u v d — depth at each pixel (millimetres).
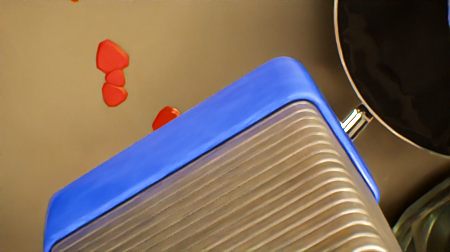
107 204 86
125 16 226
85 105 243
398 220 246
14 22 232
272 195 72
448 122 173
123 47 231
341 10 163
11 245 275
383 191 242
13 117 249
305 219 67
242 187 75
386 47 167
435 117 173
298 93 82
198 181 81
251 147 80
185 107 238
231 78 231
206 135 85
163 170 85
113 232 83
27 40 235
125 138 246
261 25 222
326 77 227
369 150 236
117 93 238
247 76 90
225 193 77
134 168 88
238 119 83
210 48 227
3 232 272
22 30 233
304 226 66
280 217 69
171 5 223
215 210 75
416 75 170
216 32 225
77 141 249
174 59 231
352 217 64
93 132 247
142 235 79
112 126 245
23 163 257
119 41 230
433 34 166
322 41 221
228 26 223
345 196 66
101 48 231
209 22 224
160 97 237
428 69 169
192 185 81
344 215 64
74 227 87
